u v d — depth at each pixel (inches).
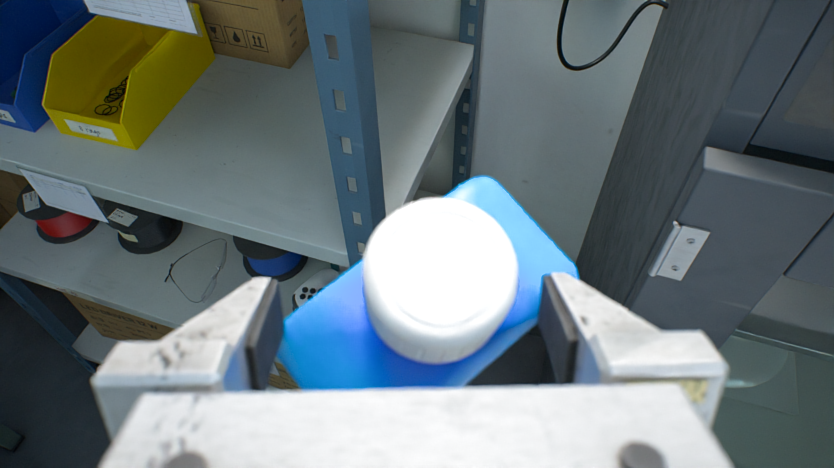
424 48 35.41
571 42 35.09
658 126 20.46
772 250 13.24
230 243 44.37
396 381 5.62
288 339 5.94
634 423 3.49
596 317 4.91
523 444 3.36
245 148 30.22
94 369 57.99
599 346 4.31
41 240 44.74
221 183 28.71
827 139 11.79
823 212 12.02
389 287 4.69
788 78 11.12
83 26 32.34
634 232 19.54
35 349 60.98
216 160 29.70
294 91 33.02
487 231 4.87
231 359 4.31
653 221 16.44
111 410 4.14
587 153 41.09
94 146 30.44
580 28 34.23
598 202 40.14
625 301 17.97
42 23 34.97
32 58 29.87
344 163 21.08
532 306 5.96
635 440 3.37
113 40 33.03
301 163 29.50
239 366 4.64
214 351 4.27
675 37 22.17
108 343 56.03
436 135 30.81
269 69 34.30
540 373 58.75
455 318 4.63
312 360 5.84
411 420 3.53
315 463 3.25
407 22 37.79
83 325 62.68
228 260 43.39
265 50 33.76
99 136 30.18
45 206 42.92
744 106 11.84
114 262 43.39
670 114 18.46
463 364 5.68
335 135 20.10
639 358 4.16
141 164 29.59
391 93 32.82
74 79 31.03
